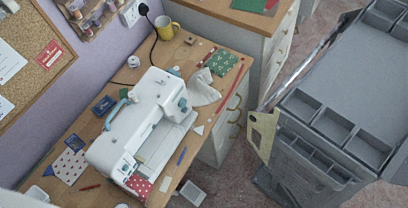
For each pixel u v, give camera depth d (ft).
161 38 5.049
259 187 5.758
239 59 4.760
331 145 3.020
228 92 4.473
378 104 3.406
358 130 3.274
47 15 3.438
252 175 6.305
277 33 5.240
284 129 3.439
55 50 3.723
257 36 4.669
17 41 3.282
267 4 4.690
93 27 4.027
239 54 4.809
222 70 4.642
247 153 6.544
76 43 4.011
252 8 4.673
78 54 4.114
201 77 4.397
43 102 3.939
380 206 5.858
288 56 7.738
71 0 3.459
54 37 3.644
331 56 3.772
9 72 3.337
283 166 4.067
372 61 3.690
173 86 3.507
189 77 4.661
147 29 5.218
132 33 4.912
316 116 3.381
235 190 6.181
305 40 7.948
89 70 4.410
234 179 6.291
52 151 4.217
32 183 4.017
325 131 3.281
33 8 3.288
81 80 4.354
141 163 3.778
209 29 5.170
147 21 5.131
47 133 4.214
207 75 4.588
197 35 5.508
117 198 3.832
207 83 4.498
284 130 3.458
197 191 6.102
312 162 3.375
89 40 3.922
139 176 3.691
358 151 3.150
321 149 3.219
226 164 6.459
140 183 3.647
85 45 4.157
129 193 3.704
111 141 3.221
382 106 3.391
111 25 4.432
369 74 3.604
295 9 5.748
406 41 3.766
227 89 4.502
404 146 2.967
